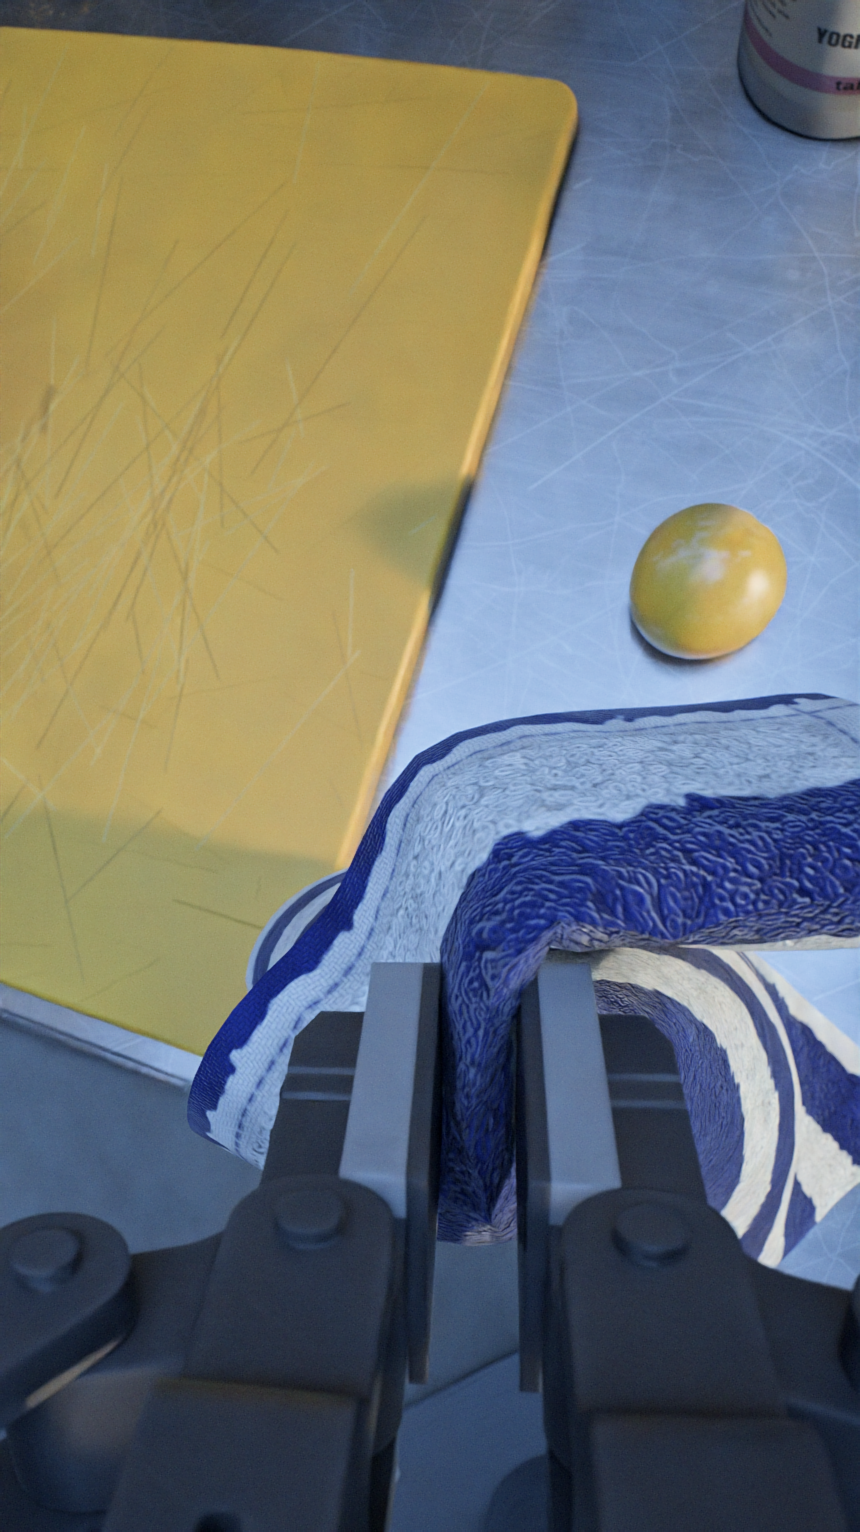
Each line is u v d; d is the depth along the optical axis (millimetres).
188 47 508
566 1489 91
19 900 521
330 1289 86
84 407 518
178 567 503
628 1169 100
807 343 447
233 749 494
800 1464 63
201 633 500
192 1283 96
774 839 122
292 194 492
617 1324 80
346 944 151
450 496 470
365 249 482
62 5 550
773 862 120
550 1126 100
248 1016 154
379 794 495
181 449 504
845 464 442
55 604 520
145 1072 622
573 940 119
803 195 448
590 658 471
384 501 478
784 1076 280
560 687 474
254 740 492
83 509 517
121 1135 1472
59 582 520
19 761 523
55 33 529
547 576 477
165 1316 93
